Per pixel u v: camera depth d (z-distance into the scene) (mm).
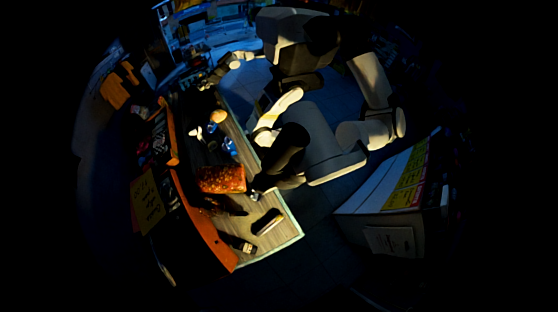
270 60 387
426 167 379
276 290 906
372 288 605
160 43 1164
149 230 308
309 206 1244
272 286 925
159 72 1968
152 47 1068
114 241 315
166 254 293
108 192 508
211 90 817
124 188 831
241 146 699
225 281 908
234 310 738
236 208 590
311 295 873
